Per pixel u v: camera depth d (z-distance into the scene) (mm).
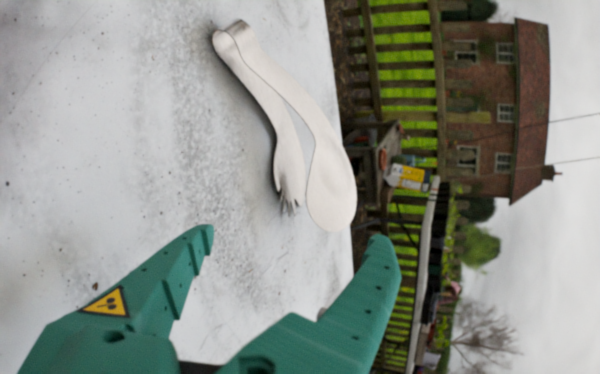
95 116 107
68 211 99
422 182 1669
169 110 141
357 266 3021
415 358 2112
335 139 217
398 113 2467
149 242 136
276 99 209
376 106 2489
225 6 165
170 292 84
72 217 101
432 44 2055
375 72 2361
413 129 2468
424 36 7949
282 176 230
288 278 255
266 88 198
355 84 2521
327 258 327
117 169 119
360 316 71
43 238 90
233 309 193
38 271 87
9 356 71
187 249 99
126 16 111
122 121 119
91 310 65
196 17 147
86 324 59
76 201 102
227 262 187
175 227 150
